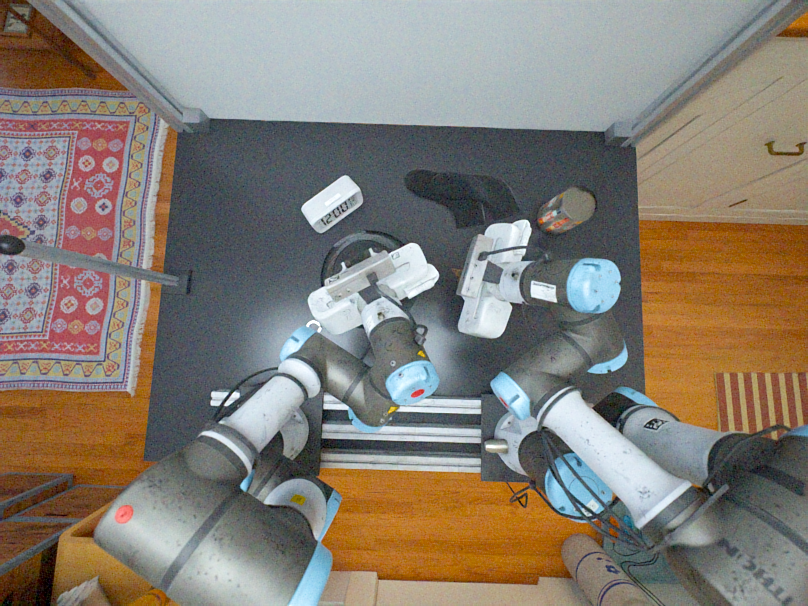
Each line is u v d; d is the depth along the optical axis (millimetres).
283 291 677
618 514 1406
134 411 1445
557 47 510
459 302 676
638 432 388
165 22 489
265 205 694
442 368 663
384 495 1415
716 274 1514
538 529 1404
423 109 662
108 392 1453
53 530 1098
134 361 1457
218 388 657
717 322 1493
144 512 212
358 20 476
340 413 653
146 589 987
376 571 1385
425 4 450
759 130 879
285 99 646
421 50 524
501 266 465
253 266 681
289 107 669
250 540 224
